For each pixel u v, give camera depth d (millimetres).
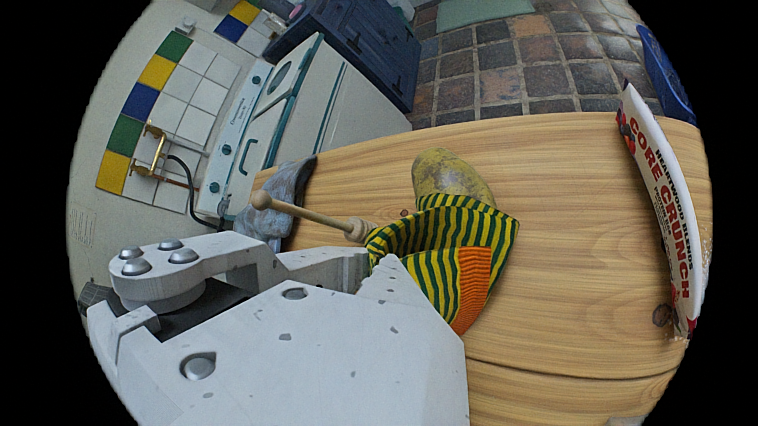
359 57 978
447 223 119
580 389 91
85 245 363
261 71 870
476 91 1149
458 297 114
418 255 108
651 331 72
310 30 810
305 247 261
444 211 114
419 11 1634
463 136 179
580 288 110
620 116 98
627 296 90
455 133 183
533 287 127
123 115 472
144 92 531
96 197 420
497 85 1078
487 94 1104
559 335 110
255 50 923
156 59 526
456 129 184
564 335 108
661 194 71
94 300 266
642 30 363
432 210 111
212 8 646
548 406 98
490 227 112
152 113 589
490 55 1136
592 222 113
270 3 755
